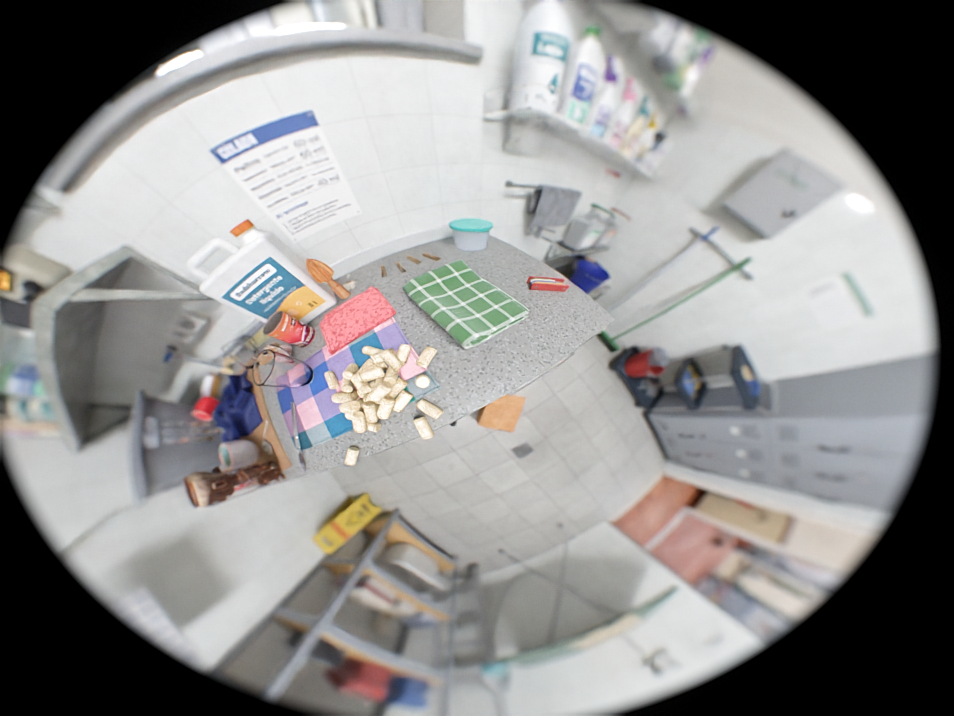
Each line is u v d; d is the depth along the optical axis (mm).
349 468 906
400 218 329
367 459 947
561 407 1072
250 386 264
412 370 291
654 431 864
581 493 768
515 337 311
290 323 249
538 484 848
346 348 312
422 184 239
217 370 292
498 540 628
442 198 308
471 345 270
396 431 252
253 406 248
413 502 810
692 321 541
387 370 267
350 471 896
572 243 668
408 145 115
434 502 814
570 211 435
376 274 399
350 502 734
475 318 282
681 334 657
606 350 1226
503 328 286
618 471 803
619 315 1118
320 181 124
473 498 827
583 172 250
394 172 178
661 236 411
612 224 527
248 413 238
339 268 379
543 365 290
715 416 347
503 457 956
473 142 134
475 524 717
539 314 331
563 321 324
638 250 607
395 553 411
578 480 825
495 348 304
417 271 392
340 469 896
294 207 147
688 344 629
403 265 407
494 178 269
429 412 245
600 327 318
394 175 187
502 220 477
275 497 359
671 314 670
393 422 258
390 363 253
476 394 275
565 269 1055
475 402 270
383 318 320
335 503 647
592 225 494
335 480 848
